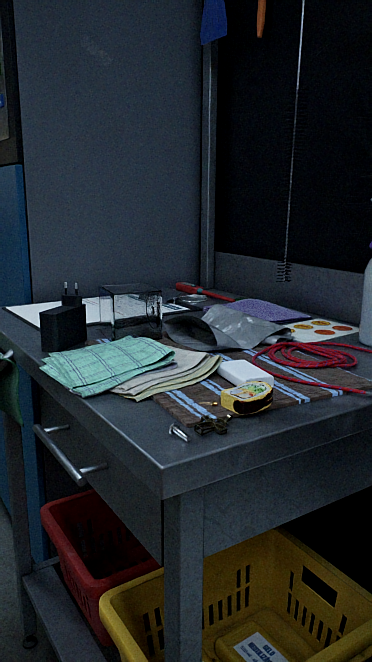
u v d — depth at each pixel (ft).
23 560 3.793
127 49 3.702
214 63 3.779
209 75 3.786
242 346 2.501
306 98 2.949
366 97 2.867
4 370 2.845
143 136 3.906
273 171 3.552
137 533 1.866
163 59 3.863
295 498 1.979
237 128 3.808
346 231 3.099
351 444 2.099
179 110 4.020
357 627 2.919
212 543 1.789
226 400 1.774
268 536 3.471
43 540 4.180
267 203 3.642
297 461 1.940
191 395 1.904
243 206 3.865
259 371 2.001
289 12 3.251
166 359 2.097
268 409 1.806
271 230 3.644
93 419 1.812
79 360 2.203
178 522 1.593
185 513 1.595
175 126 4.031
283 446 1.674
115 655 3.159
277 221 3.582
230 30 3.735
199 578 1.688
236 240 3.986
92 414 1.814
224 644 3.094
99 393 1.934
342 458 2.086
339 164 3.079
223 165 4.001
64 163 3.632
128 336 2.557
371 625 2.687
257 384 1.853
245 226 3.875
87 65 3.576
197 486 1.510
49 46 3.419
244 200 3.846
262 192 3.671
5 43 3.365
